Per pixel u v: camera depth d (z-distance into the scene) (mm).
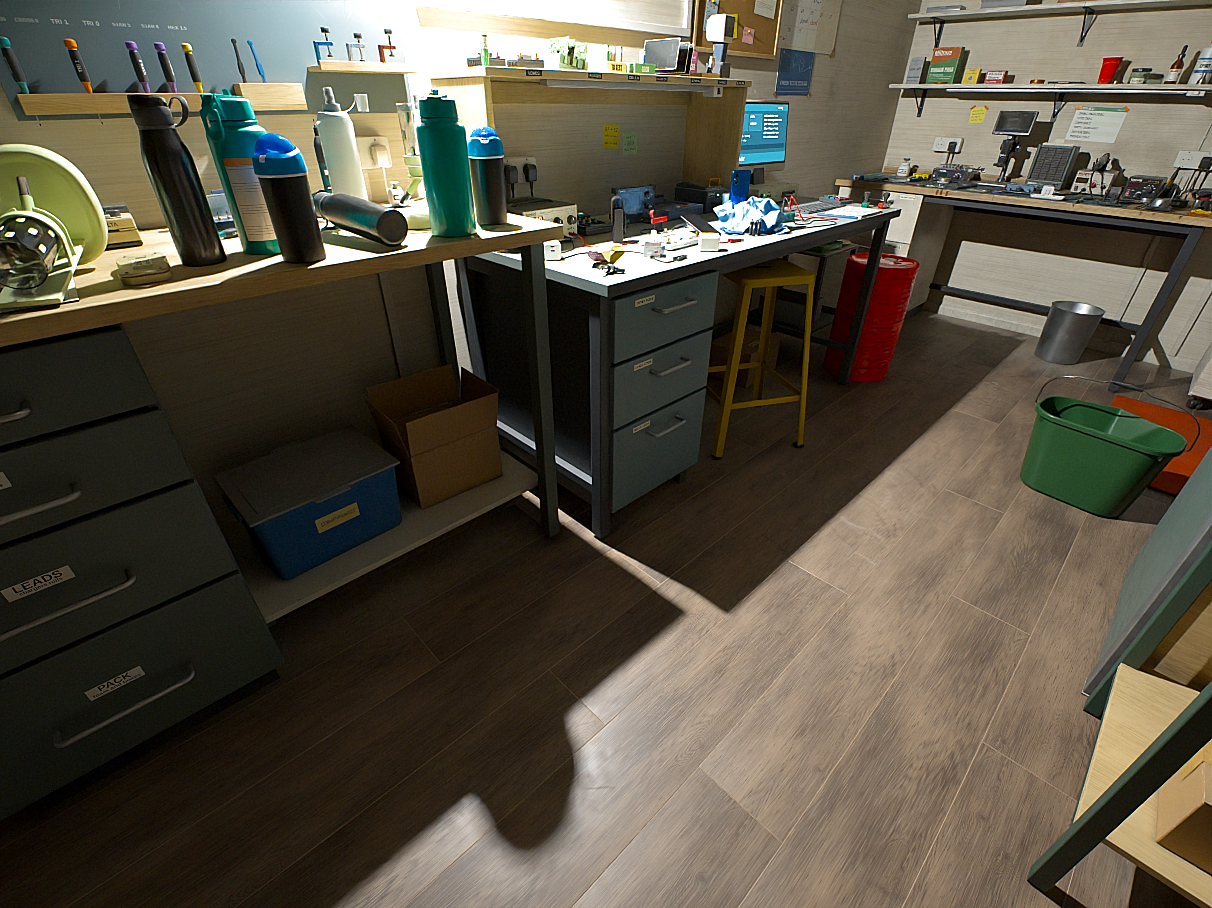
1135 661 1096
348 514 1326
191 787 1063
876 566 1592
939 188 2757
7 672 848
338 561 1346
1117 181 2726
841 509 1817
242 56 1157
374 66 1267
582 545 1663
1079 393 2564
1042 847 982
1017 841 991
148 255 889
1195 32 2367
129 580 878
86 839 982
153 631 967
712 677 1282
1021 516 1788
